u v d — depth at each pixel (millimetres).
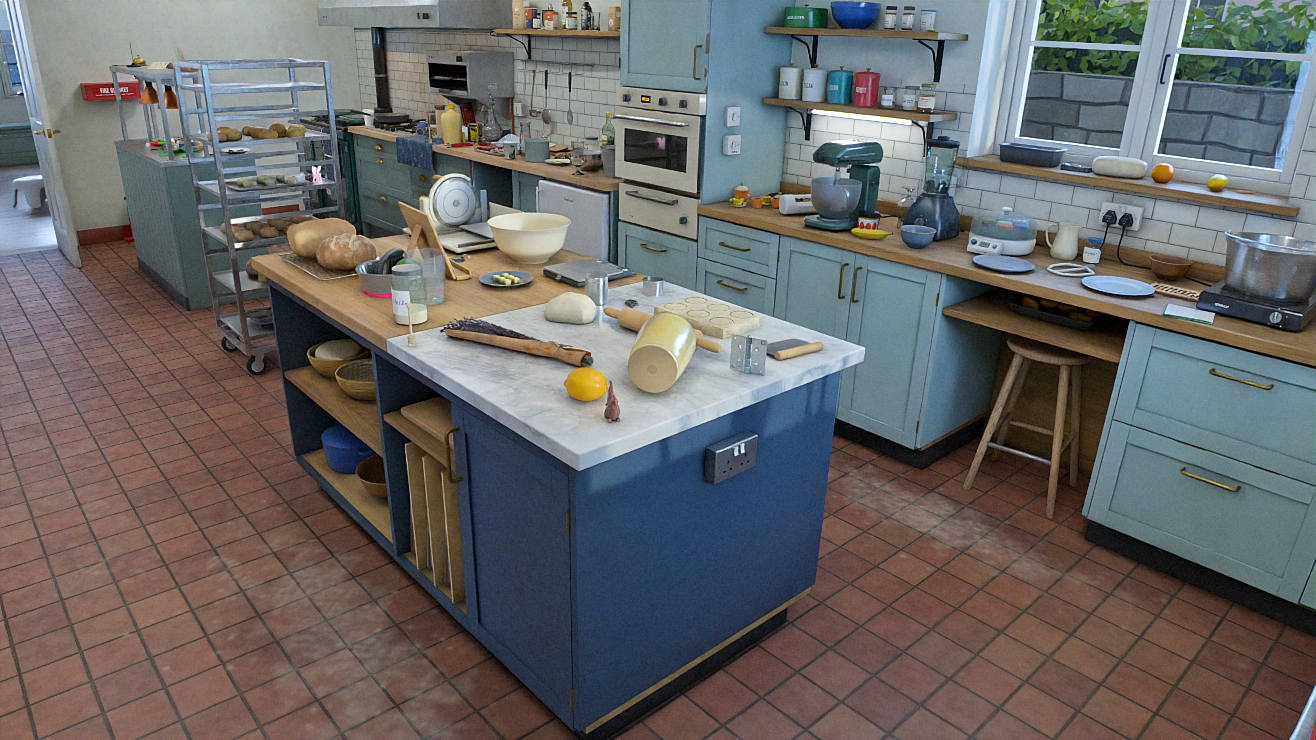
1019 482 3405
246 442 3547
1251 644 2490
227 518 2998
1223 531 2599
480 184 5525
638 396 1883
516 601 2059
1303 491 2401
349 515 3045
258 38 7017
